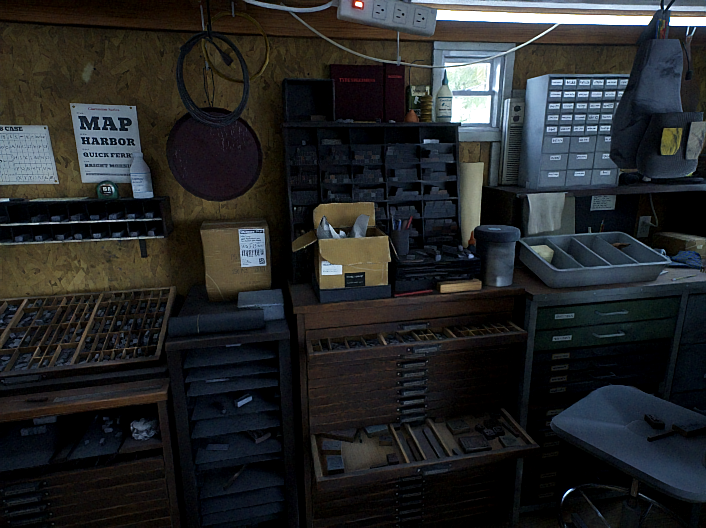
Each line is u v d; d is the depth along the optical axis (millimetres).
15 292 1870
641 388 2090
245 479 1687
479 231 1731
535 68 2082
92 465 1523
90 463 1567
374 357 1554
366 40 1909
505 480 2039
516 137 2080
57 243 1854
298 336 1599
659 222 2438
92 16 1655
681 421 1479
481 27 1947
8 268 1842
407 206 1867
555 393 1877
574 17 1612
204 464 1619
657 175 1102
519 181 2095
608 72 2160
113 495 1531
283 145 1889
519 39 1994
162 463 1539
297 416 1911
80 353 1568
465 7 1564
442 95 1892
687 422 1475
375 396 1728
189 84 1805
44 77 1704
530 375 1824
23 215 1738
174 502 1586
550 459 2097
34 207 1721
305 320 1590
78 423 1639
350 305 1598
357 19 910
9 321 1697
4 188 1768
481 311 1731
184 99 1372
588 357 1963
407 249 1764
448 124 1874
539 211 1883
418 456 1610
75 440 1546
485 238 1709
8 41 1656
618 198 2335
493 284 1745
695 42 2172
